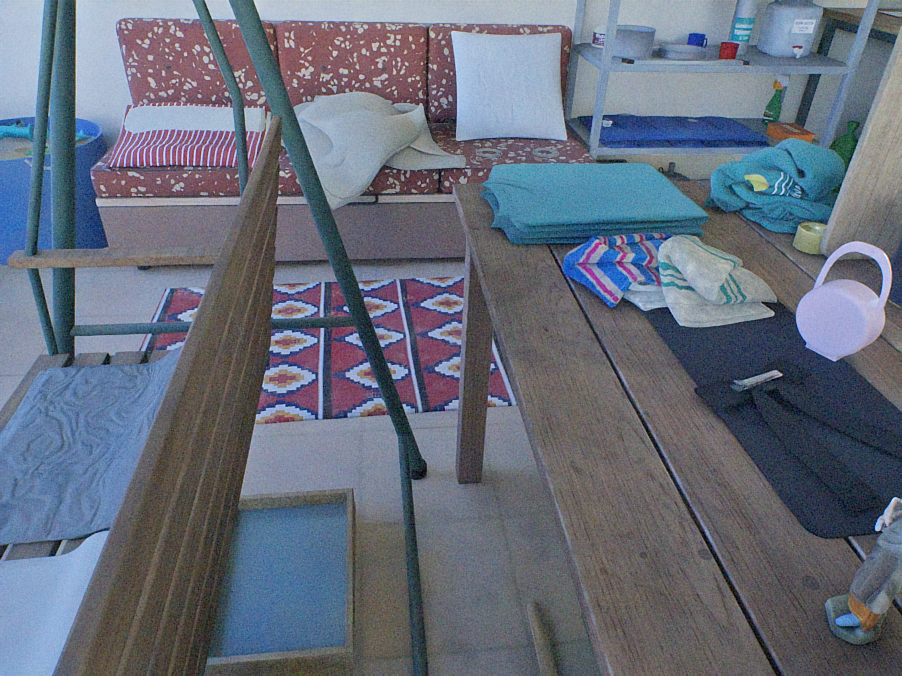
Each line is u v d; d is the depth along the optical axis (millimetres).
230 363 726
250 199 784
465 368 1459
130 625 387
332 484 1646
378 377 1487
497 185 1225
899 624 525
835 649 506
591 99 3025
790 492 638
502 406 1920
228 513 850
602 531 594
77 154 2469
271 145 958
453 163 2397
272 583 1339
